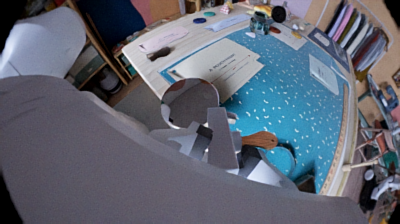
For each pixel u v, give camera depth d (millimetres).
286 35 385
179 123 175
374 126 553
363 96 701
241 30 383
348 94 250
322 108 232
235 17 445
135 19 1142
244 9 519
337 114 221
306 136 206
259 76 276
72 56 91
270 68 289
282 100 245
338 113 222
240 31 379
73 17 59
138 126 310
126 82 1443
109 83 1256
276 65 295
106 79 1189
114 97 1411
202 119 175
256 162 62
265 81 269
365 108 832
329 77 280
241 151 75
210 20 431
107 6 733
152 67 307
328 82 269
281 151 198
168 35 382
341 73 290
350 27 404
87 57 813
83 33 91
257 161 62
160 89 271
